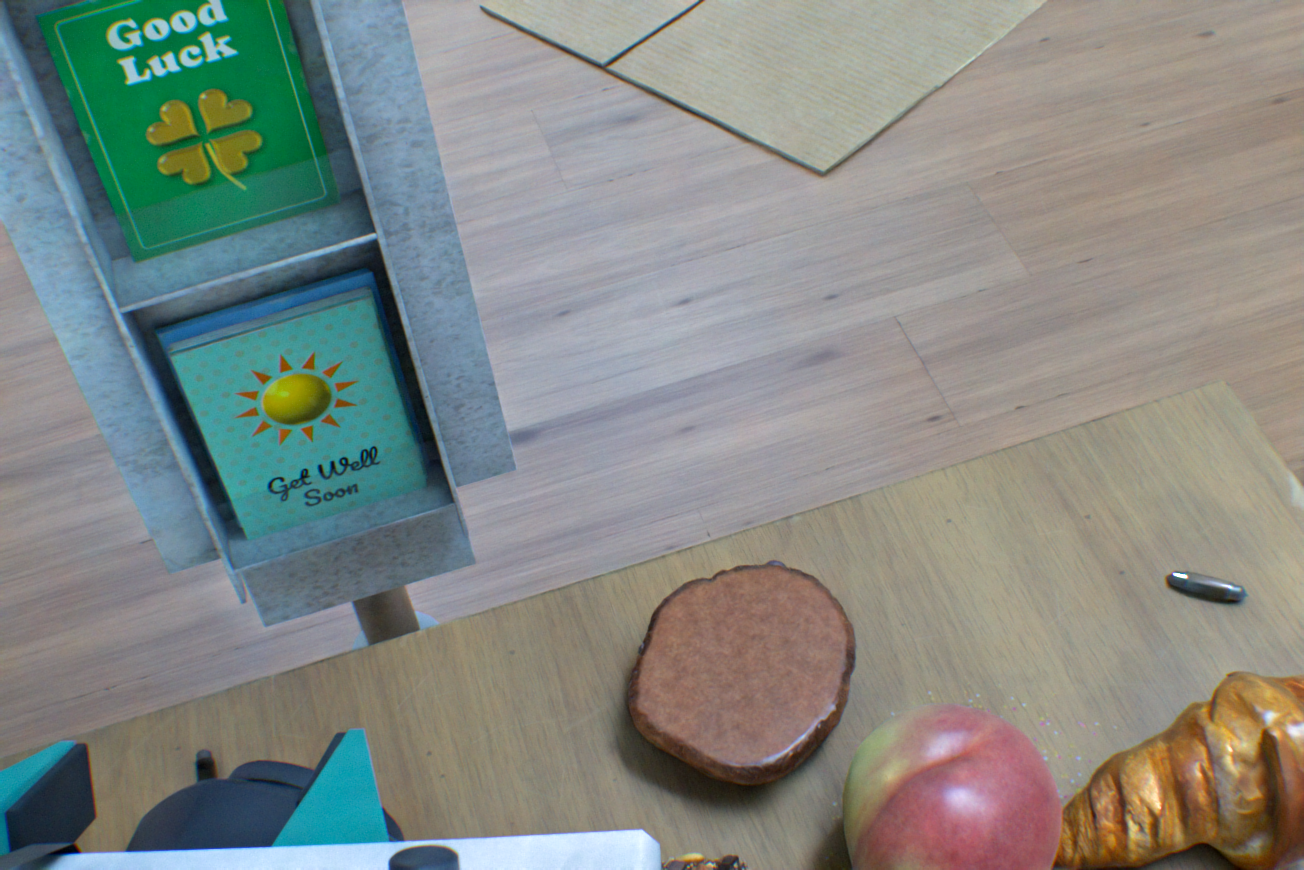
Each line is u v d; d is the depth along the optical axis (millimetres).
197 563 1245
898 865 630
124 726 774
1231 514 791
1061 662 749
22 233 1017
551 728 753
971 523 803
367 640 1470
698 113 2466
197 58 965
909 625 770
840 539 805
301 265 1096
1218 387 842
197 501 1142
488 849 160
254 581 1275
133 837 665
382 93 1029
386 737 758
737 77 2508
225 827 629
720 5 2634
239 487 1175
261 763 658
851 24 2571
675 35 2591
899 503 815
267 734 764
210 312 1099
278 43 975
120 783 754
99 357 1096
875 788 645
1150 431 828
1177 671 739
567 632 785
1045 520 800
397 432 1185
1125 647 750
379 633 1449
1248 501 795
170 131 992
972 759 639
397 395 1162
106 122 975
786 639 735
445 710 764
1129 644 751
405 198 1086
